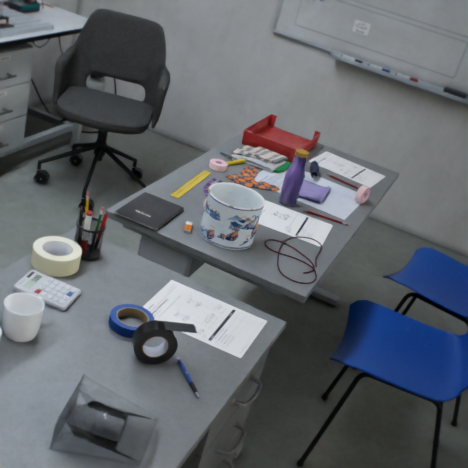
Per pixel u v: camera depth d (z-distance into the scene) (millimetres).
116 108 3883
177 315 1973
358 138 4651
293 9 4512
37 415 1533
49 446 1468
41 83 5053
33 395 1581
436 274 3236
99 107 3834
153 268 2153
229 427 2019
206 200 2521
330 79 4591
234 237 2348
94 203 4036
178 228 2408
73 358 1718
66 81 4007
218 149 3117
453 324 3837
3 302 1838
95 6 5045
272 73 4722
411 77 4376
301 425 2852
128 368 1735
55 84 3859
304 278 2322
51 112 5044
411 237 4685
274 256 2401
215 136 5033
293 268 2362
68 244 2054
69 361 1705
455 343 2711
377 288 3978
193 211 2544
